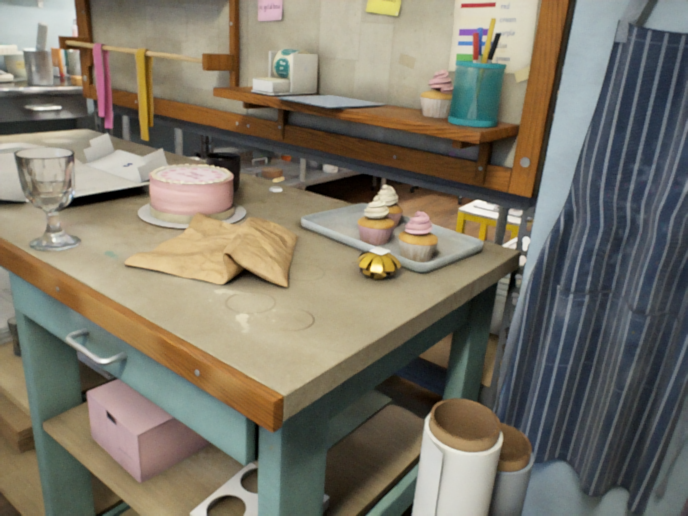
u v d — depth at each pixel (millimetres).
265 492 707
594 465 934
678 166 768
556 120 906
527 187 1014
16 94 2530
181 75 1539
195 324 716
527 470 569
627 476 968
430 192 5062
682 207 780
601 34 838
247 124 1410
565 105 892
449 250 1018
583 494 1037
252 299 792
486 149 1040
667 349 877
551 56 937
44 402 1129
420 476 537
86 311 787
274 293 815
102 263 873
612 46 798
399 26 1107
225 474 1034
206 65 1324
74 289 793
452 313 982
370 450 1119
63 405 1163
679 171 767
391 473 1064
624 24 777
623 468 966
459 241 1068
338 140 1248
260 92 1177
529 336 986
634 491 924
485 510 529
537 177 1014
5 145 1545
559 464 1051
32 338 1073
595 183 840
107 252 915
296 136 1321
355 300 811
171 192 1041
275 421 591
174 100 1584
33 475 1459
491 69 974
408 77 1122
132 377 816
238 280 848
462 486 505
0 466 1481
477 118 936
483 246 1064
